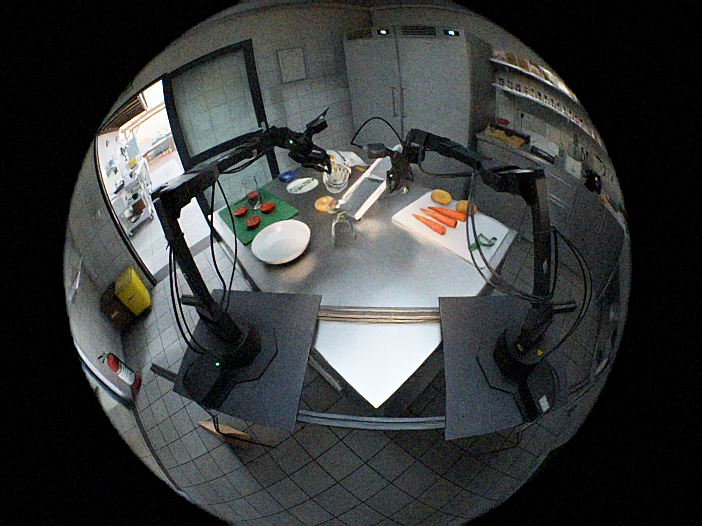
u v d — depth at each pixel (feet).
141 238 9.884
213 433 3.067
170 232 1.135
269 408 1.579
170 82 3.935
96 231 4.408
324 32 6.176
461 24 4.245
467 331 1.849
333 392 4.480
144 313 6.087
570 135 4.310
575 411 2.267
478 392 1.476
